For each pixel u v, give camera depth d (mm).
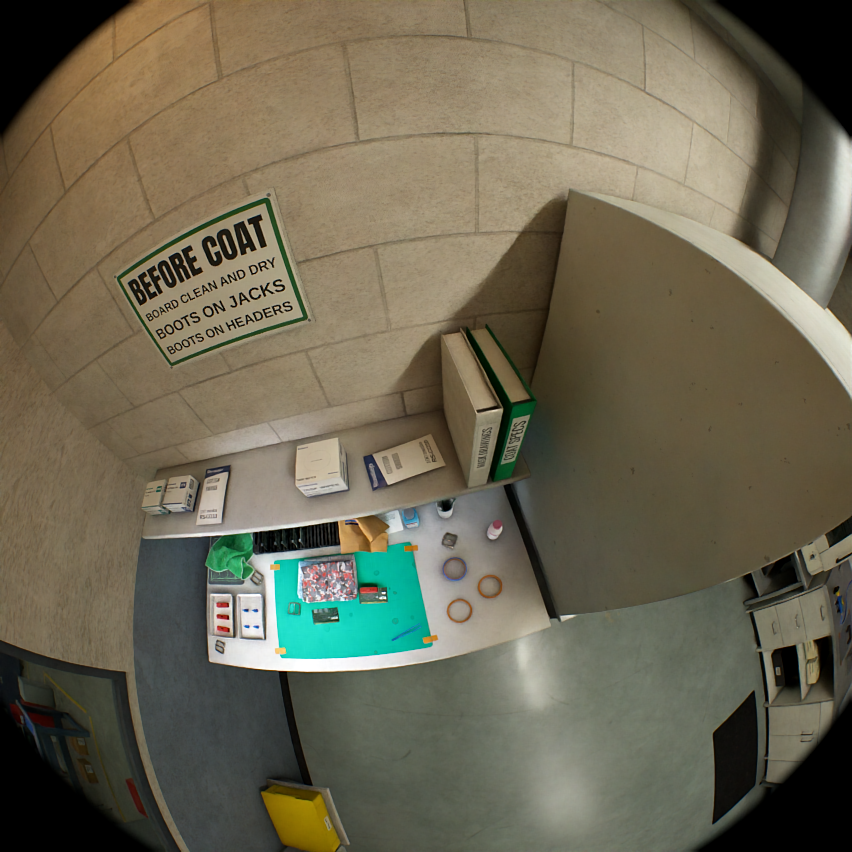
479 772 834
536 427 865
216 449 812
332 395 757
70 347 363
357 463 786
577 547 696
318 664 777
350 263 500
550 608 916
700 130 235
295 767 761
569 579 753
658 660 1086
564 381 651
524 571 964
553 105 283
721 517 247
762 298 146
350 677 1317
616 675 1115
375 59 204
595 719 945
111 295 349
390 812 620
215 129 224
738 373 208
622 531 494
